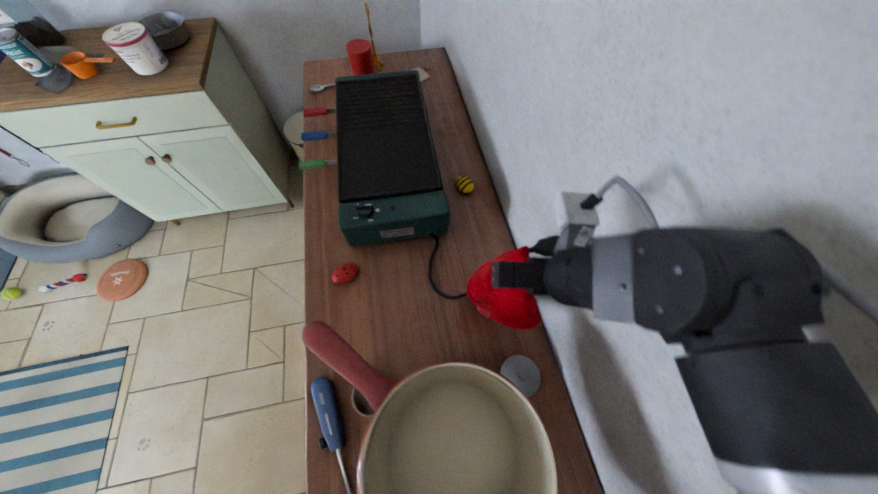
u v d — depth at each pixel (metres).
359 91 0.728
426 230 0.620
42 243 1.466
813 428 0.110
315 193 0.704
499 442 0.389
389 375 0.530
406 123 0.683
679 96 0.240
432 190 0.603
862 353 0.165
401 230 0.603
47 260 1.480
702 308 0.133
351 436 0.489
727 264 0.134
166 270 1.550
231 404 1.282
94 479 1.157
